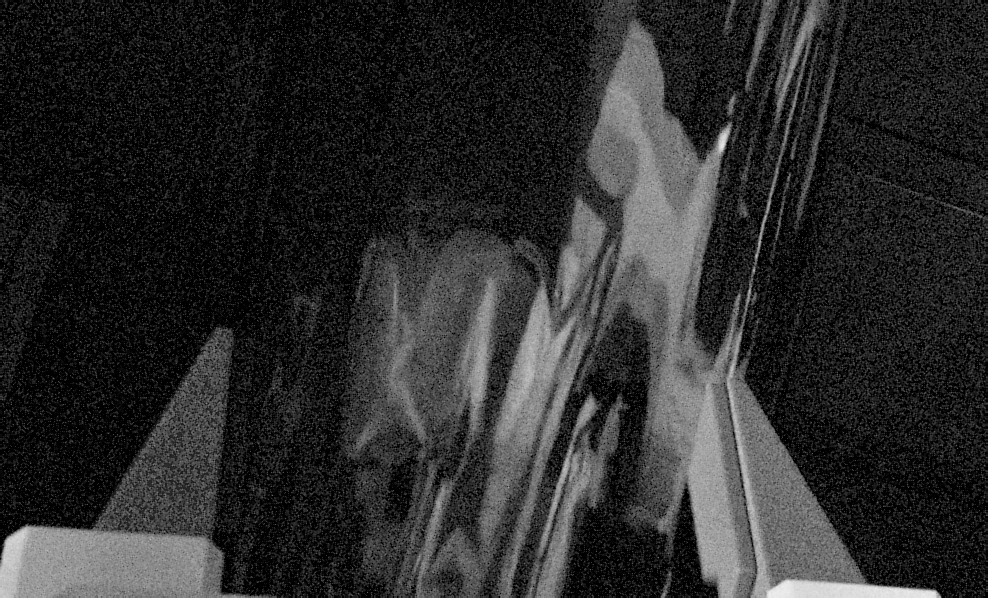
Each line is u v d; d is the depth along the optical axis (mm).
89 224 1650
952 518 1868
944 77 1504
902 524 1877
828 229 1618
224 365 236
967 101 1519
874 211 1602
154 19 1501
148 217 1638
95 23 1507
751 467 241
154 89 1548
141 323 1730
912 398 1754
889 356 1718
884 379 1739
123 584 201
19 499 1740
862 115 1533
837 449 1801
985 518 1866
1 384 1437
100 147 1592
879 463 1812
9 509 1734
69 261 1682
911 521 1873
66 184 1621
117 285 1699
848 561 232
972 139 1545
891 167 453
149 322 1729
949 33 1475
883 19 1469
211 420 228
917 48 1486
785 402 1765
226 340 239
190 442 225
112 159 1600
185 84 1543
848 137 452
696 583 249
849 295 1669
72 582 200
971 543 1892
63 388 1793
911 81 1508
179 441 225
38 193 1519
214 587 205
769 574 227
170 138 1582
